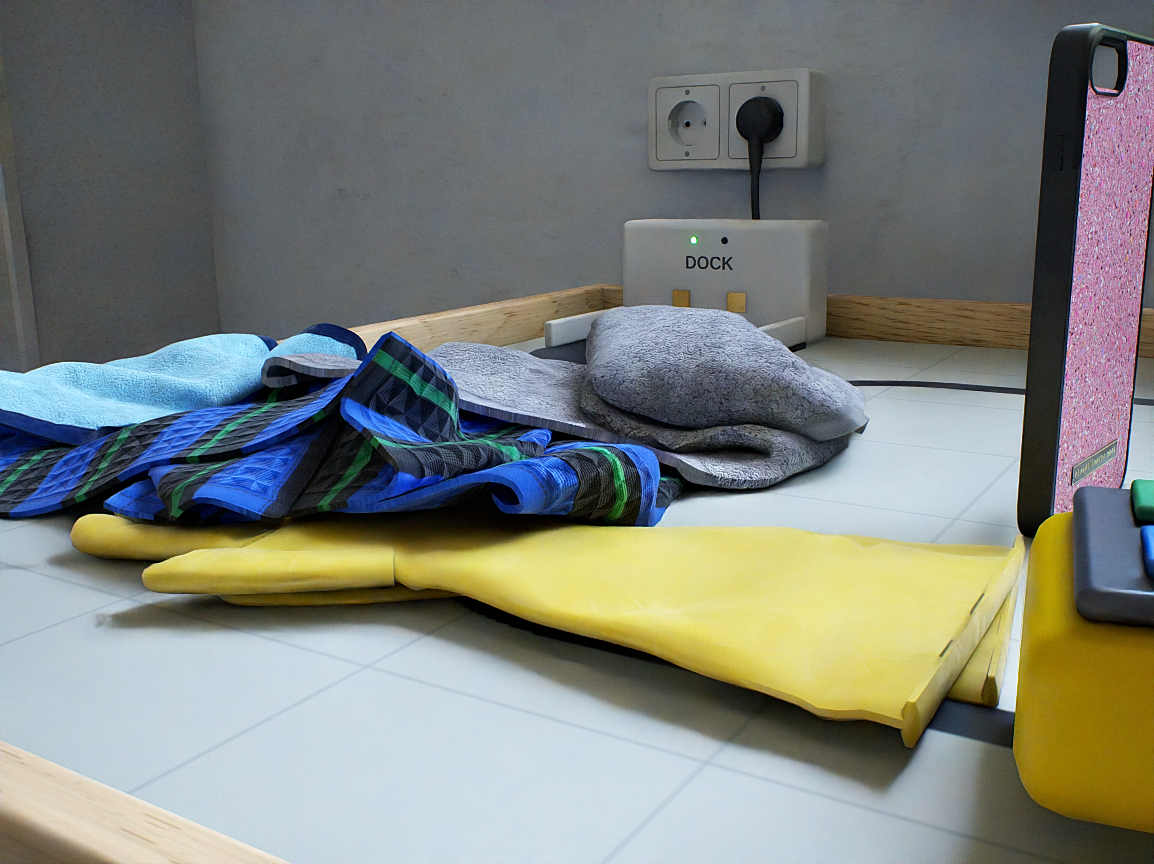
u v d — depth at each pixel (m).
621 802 0.231
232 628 0.323
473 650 0.305
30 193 1.215
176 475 0.390
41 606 0.342
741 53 1.011
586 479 0.356
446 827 0.224
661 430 0.483
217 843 0.167
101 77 1.270
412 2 1.188
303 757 0.251
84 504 0.448
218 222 1.410
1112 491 0.250
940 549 0.366
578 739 0.257
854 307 0.828
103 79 1.272
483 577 0.317
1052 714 0.193
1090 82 0.345
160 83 1.334
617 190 1.105
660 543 0.340
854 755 0.248
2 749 0.195
